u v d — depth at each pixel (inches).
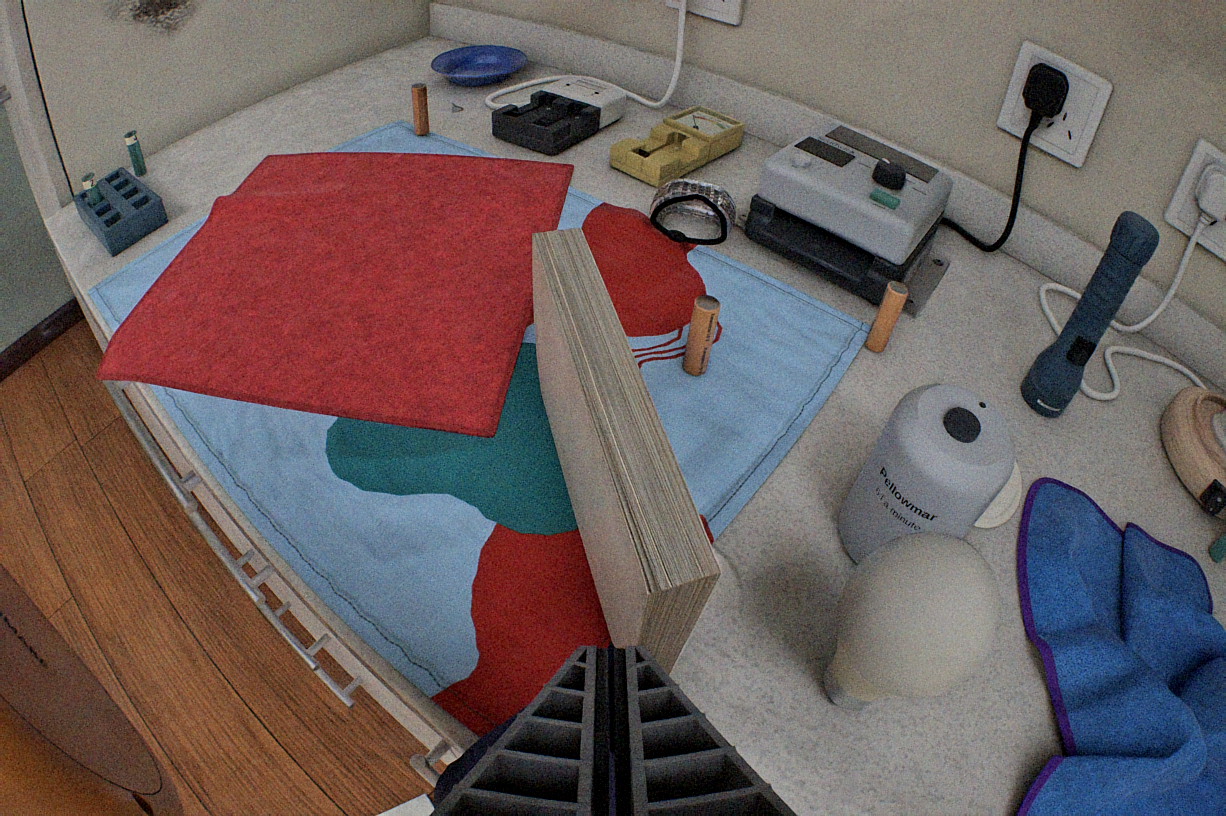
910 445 10.27
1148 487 14.10
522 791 3.04
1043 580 11.66
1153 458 14.85
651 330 16.42
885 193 16.84
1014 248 20.79
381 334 15.48
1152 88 14.72
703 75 24.64
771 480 13.65
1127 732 8.66
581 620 11.15
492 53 28.30
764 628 11.33
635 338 16.18
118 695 35.51
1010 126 18.58
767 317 17.15
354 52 28.79
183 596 42.47
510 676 10.30
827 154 18.36
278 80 26.08
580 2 26.25
